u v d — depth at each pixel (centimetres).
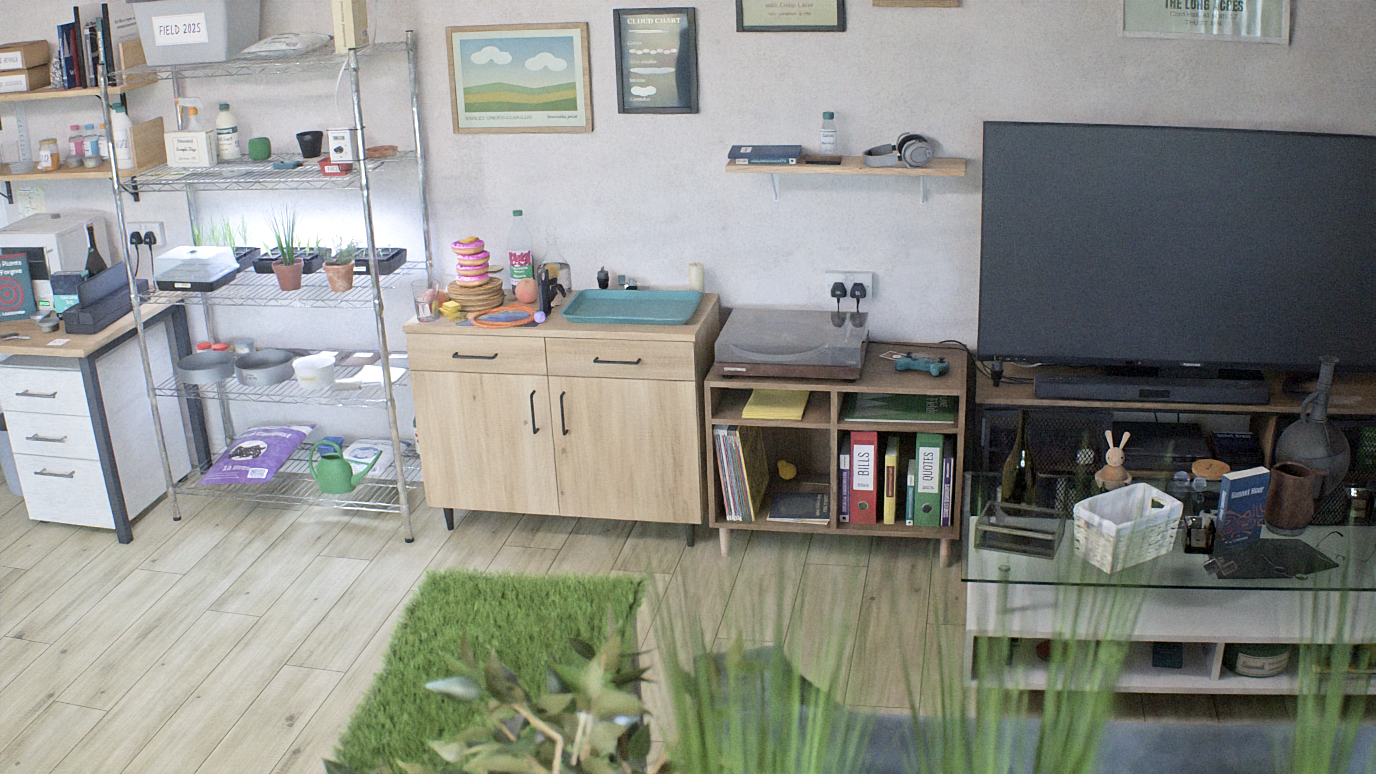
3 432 455.3
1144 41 381.0
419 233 444.9
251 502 462.3
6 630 375.2
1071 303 390.2
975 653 337.8
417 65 424.3
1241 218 371.7
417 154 429.7
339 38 393.8
